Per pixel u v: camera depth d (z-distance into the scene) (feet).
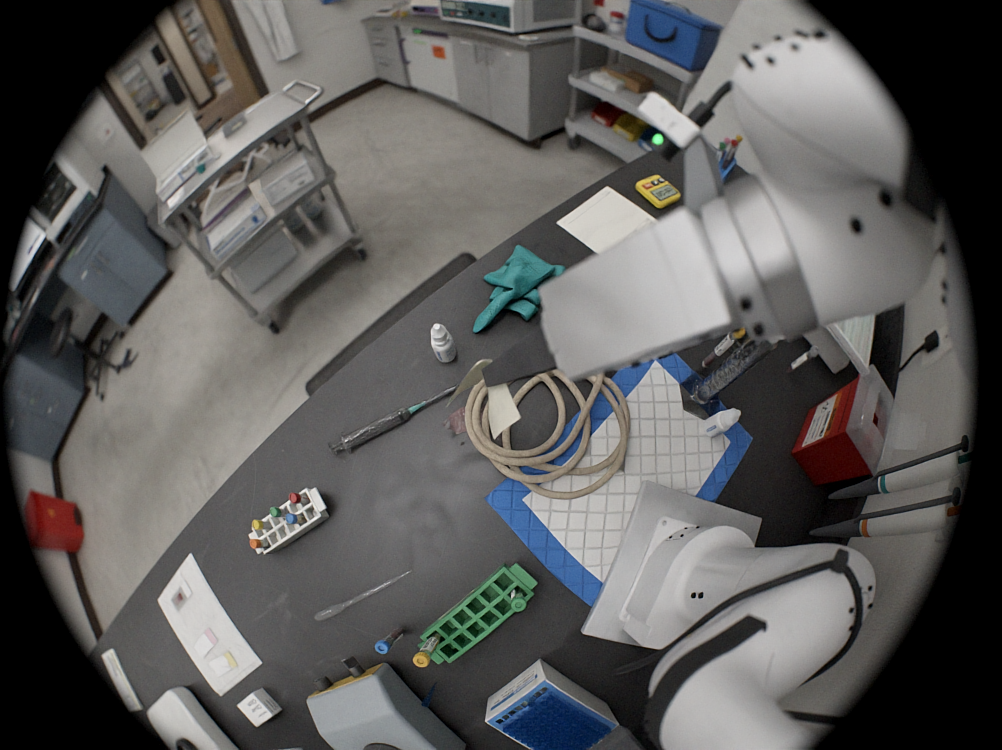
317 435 1.496
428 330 1.631
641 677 1.076
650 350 0.494
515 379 0.874
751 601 0.474
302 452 1.472
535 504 1.367
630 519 1.300
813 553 0.490
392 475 1.431
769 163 0.296
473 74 5.277
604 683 1.085
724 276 0.424
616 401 1.457
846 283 0.291
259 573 1.284
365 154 6.480
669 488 1.305
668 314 0.463
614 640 1.114
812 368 1.480
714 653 0.376
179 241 6.162
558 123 5.911
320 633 1.197
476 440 1.423
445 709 1.072
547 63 4.432
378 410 1.522
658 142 0.519
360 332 5.038
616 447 1.407
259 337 5.131
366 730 0.811
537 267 1.621
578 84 4.633
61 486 4.215
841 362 1.335
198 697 0.962
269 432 4.611
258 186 3.929
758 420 1.417
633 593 1.153
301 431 1.504
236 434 4.616
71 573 3.146
